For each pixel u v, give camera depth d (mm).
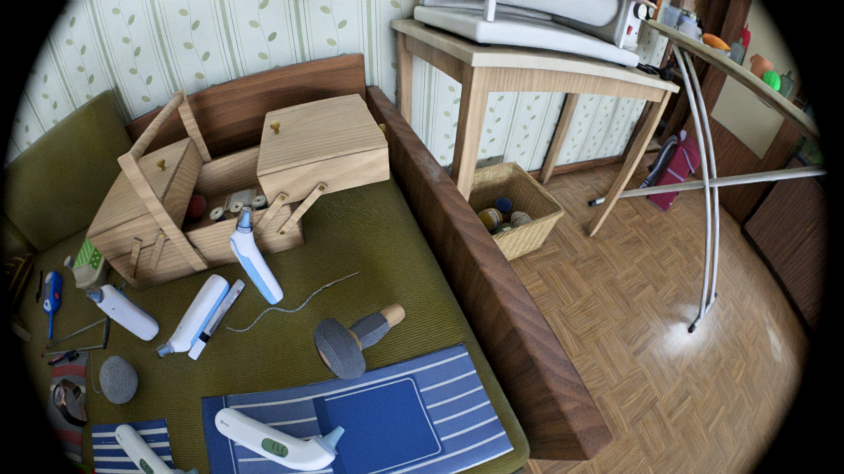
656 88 541
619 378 660
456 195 403
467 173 531
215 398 261
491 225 989
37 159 238
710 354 645
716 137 1223
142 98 452
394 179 578
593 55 419
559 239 1040
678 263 956
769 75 310
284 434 231
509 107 935
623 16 368
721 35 836
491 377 314
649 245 1028
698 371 614
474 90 401
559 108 1013
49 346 207
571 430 198
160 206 266
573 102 946
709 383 570
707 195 661
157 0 310
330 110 428
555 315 822
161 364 274
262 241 396
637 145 728
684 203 1267
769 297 756
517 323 274
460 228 361
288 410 268
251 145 669
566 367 238
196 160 412
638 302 838
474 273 341
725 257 975
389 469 232
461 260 372
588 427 194
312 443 222
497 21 342
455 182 551
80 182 358
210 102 536
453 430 263
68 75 264
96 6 212
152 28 351
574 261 968
